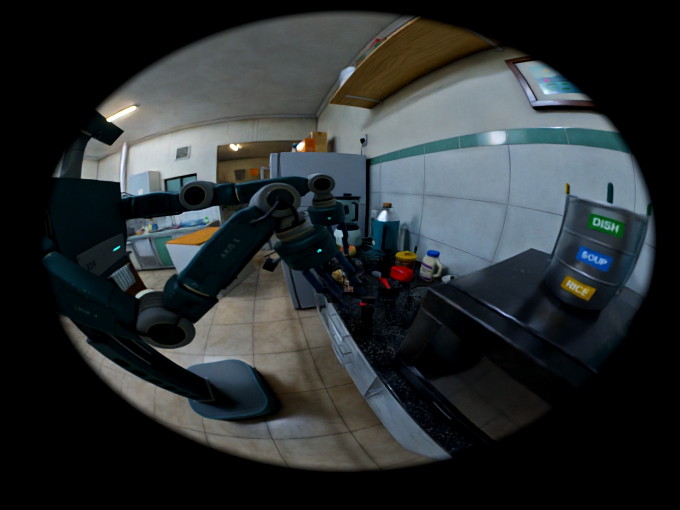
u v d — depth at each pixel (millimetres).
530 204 336
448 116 466
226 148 3544
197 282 186
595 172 113
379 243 855
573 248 103
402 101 637
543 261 226
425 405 152
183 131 1608
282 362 851
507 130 296
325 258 285
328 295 328
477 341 117
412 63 307
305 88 1300
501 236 451
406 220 923
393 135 829
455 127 469
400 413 207
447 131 512
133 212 259
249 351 906
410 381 215
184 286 175
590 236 77
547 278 145
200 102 1030
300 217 275
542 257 245
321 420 388
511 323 106
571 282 98
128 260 912
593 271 70
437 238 735
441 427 80
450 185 606
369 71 424
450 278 557
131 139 1038
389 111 770
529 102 158
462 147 487
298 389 628
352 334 392
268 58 528
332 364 869
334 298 337
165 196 293
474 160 467
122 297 108
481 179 471
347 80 524
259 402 370
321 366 846
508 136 307
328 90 1400
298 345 1037
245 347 939
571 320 72
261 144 3783
